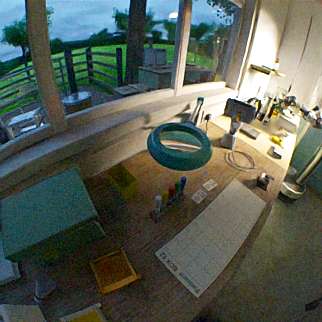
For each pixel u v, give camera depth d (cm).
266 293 79.9
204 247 41.2
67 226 27.0
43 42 26.2
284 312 61.3
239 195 56.4
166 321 25.0
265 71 86.6
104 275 31.5
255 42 77.8
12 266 24.7
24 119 118.0
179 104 68.8
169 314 26.5
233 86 103.7
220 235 44.1
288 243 112.9
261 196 56.5
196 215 49.9
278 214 140.6
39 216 27.2
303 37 95.4
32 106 316.4
